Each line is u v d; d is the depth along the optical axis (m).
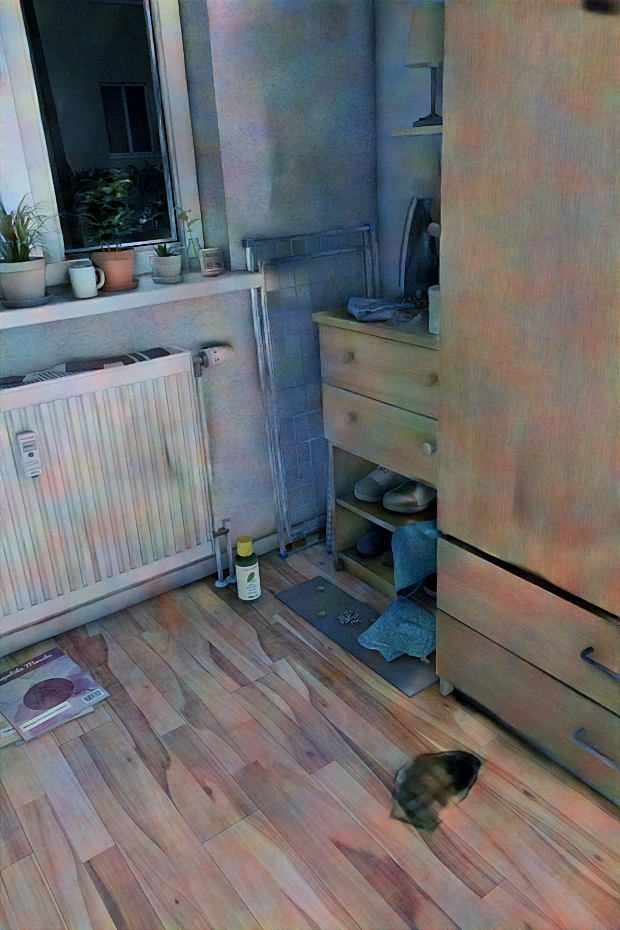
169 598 2.232
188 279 1.990
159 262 1.911
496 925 1.256
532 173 1.186
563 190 1.150
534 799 1.487
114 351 1.968
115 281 1.862
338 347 1.985
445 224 1.358
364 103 2.208
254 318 2.153
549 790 1.506
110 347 1.959
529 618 1.455
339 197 2.249
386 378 1.859
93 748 1.679
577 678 1.397
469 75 1.233
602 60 1.051
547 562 1.376
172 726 1.729
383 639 1.959
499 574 1.489
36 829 1.486
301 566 2.362
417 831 1.432
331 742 1.655
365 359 1.906
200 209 2.153
